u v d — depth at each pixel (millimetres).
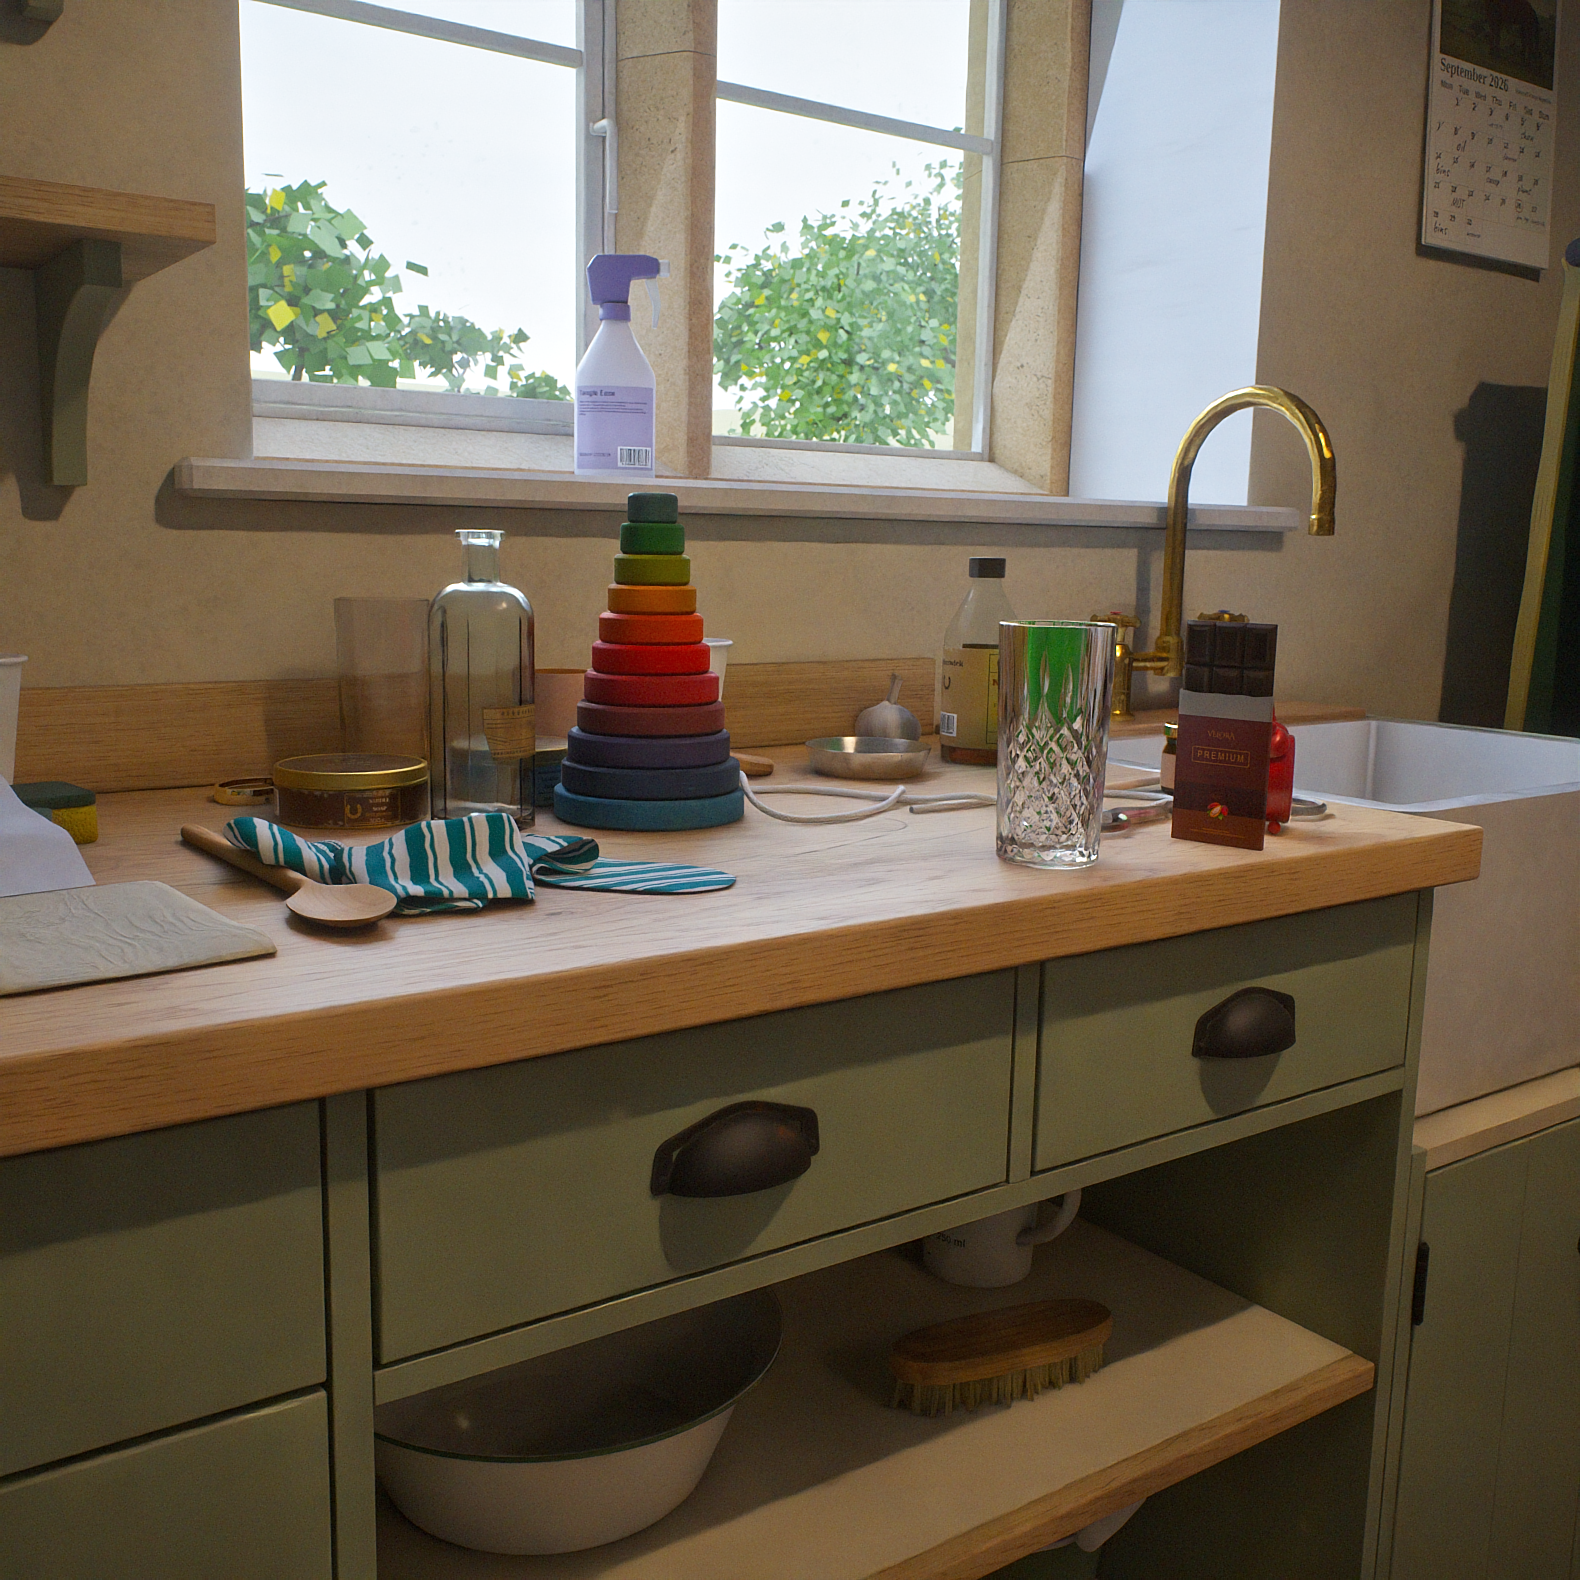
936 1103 907
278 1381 697
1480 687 2250
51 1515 648
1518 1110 1312
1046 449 2112
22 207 926
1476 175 2044
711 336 1785
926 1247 1365
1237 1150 1325
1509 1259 1319
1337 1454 1265
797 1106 846
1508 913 1309
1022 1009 939
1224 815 1052
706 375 1788
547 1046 719
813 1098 853
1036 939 894
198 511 1201
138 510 1176
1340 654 2050
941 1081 907
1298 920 1083
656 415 1795
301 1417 706
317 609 1264
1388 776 1858
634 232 1776
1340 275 1942
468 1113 733
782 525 1514
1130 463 2047
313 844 921
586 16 1737
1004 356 2130
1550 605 1943
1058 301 2081
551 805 1156
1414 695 2159
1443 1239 1253
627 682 1065
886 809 1172
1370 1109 1215
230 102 1173
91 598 1166
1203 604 1881
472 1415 1122
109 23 1119
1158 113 1967
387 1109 709
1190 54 1920
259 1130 676
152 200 966
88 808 981
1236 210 1882
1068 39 2029
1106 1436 1117
